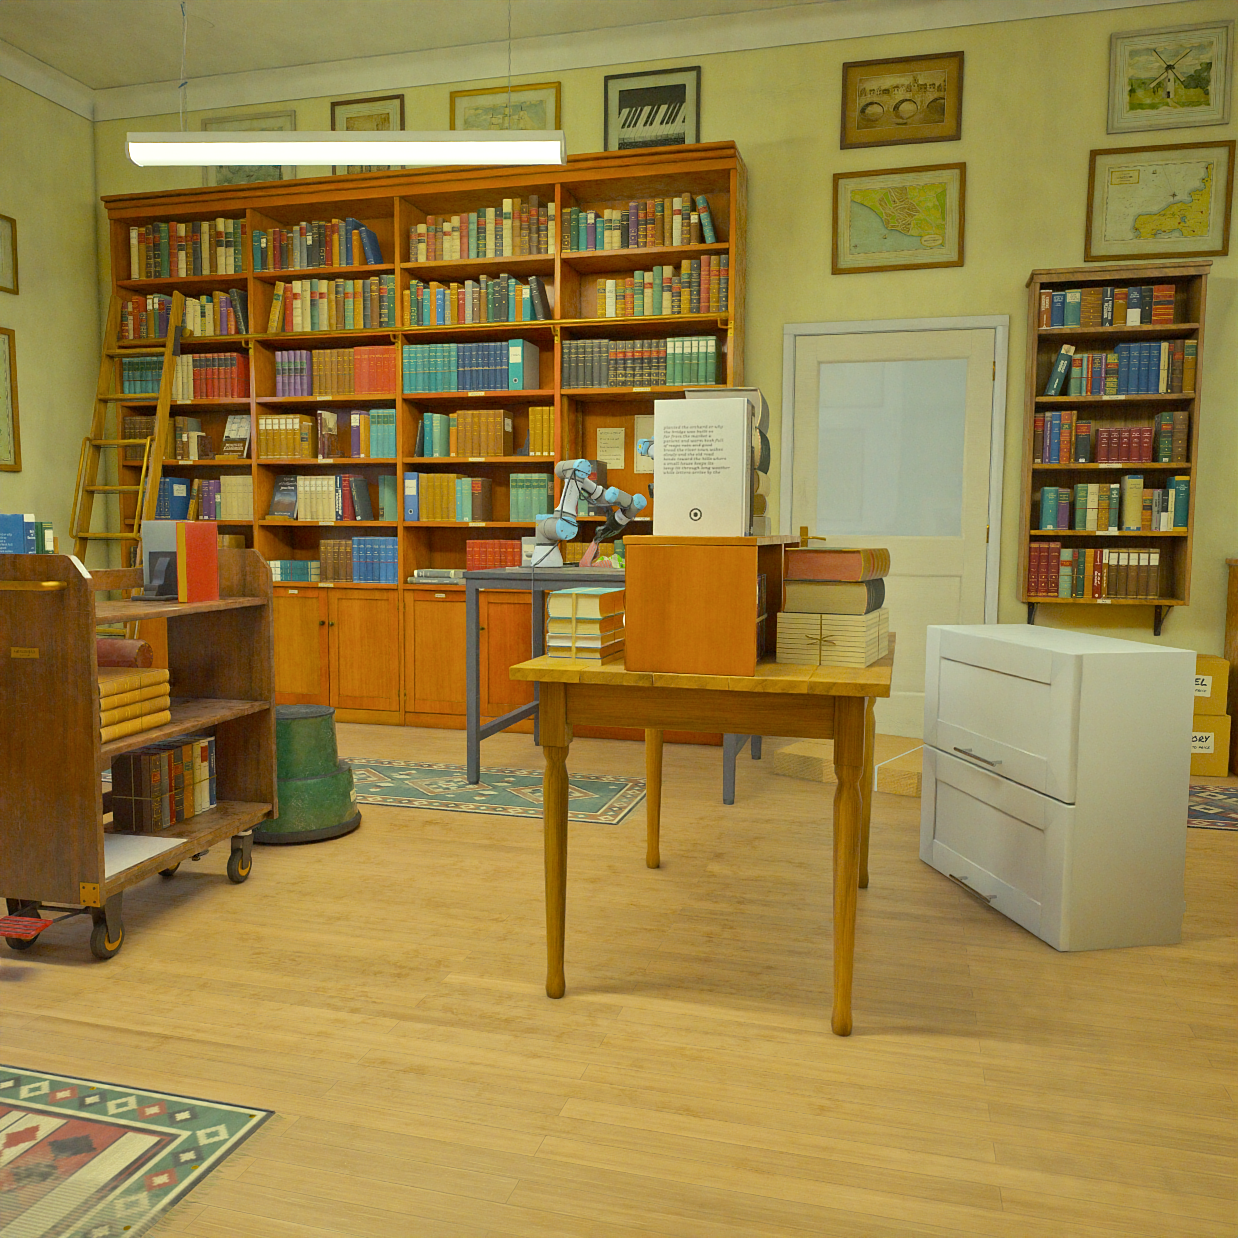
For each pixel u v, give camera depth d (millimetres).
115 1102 1903
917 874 3219
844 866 2147
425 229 5302
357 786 4233
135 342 5672
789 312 5198
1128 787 2626
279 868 3226
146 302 5827
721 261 4927
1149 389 4596
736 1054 2106
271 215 5644
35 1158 1733
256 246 5544
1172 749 2641
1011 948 2653
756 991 2394
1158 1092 1976
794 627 2335
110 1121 1842
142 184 6087
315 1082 1986
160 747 2972
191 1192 1656
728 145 4796
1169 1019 2273
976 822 3030
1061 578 4744
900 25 4942
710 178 4992
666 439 2233
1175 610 4857
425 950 2610
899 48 4965
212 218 5708
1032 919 2744
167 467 6050
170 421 5824
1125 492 4688
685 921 2818
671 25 5127
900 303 5059
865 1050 2126
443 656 5456
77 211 6044
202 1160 1731
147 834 2846
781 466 5256
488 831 3638
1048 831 2670
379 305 5405
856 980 2457
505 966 2519
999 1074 2036
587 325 5107
